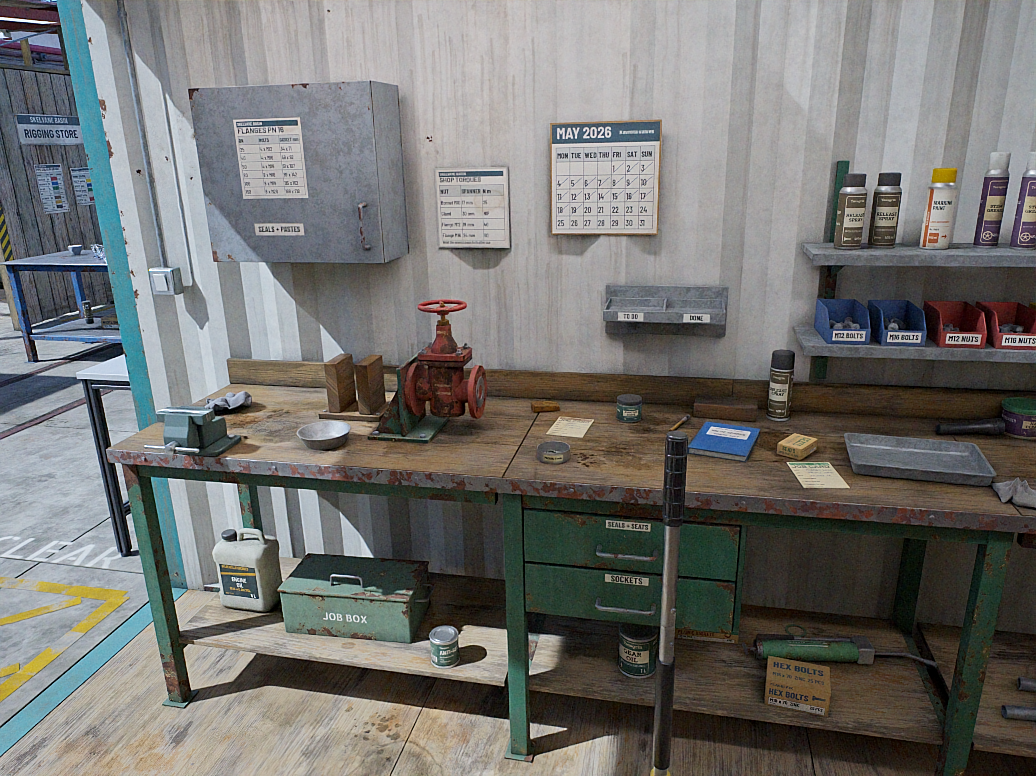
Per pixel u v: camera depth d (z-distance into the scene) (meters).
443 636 2.221
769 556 2.471
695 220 2.199
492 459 1.981
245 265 2.600
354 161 2.133
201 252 2.585
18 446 4.635
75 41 2.448
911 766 2.120
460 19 2.197
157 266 2.657
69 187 8.233
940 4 1.905
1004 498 1.682
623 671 2.175
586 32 2.129
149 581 2.293
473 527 2.706
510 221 2.318
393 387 2.549
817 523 1.775
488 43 2.200
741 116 2.100
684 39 2.083
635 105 2.145
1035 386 2.162
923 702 2.038
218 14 2.351
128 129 2.511
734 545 1.833
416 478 1.923
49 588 3.100
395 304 2.522
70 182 8.244
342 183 2.161
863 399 2.220
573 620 2.426
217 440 2.116
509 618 2.045
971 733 1.850
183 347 2.759
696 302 2.253
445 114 2.265
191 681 2.535
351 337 2.566
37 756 2.234
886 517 1.690
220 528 2.982
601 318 2.348
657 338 2.362
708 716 2.323
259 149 2.184
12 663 2.649
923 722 1.968
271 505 2.890
